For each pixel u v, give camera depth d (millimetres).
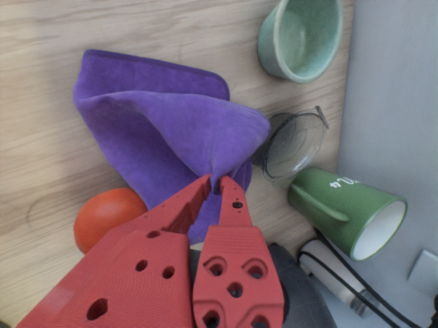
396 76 171
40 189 135
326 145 242
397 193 208
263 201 236
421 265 207
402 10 152
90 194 150
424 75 154
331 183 199
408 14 150
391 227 194
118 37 120
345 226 167
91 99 111
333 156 257
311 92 199
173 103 121
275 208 251
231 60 153
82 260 56
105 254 57
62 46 111
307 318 189
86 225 113
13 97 111
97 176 147
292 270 232
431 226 189
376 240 199
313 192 207
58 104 121
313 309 196
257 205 234
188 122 126
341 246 176
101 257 56
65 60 114
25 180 129
